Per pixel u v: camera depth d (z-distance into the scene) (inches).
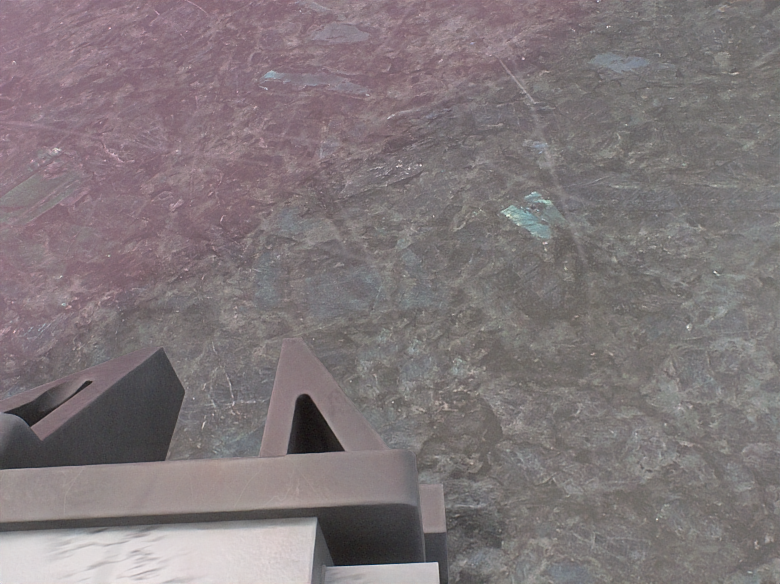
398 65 14.77
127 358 4.68
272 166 14.38
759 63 12.84
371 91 14.63
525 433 10.99
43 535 2.68
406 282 12.57
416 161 13.63
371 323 12.38
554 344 11.49
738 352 10.78
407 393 11.69
